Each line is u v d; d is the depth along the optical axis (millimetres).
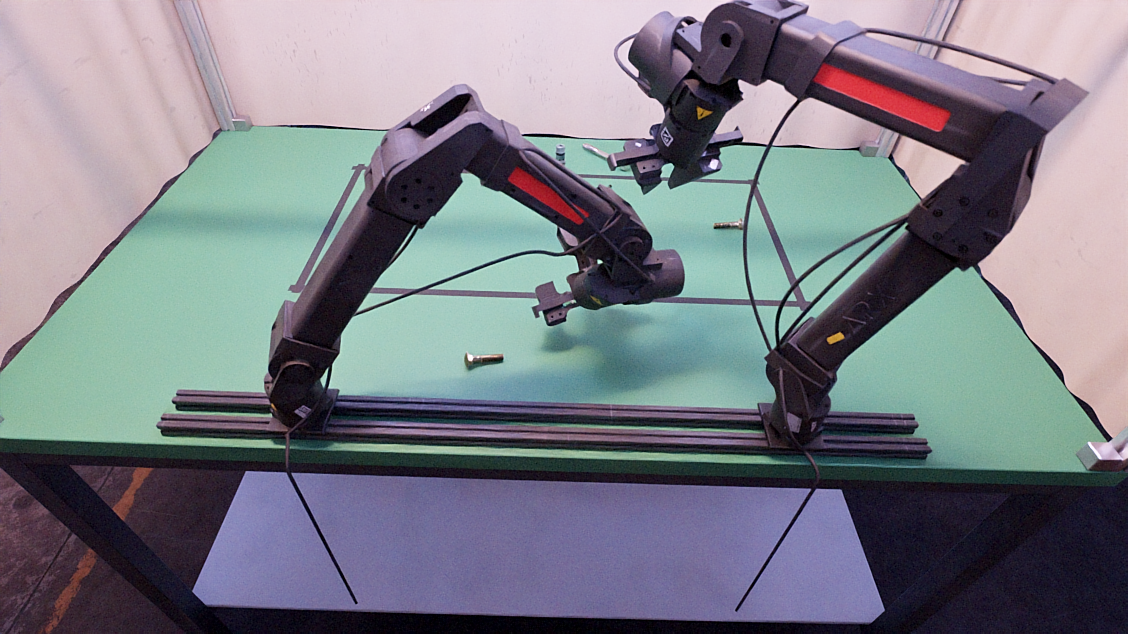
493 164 563
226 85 1287
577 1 1169
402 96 1308
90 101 955
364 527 1368
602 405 777
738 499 1457
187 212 1090
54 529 1569
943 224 473
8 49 808
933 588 1058
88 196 962
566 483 1471
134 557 1009
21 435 732
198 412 768
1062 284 876
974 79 454
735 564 1338
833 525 1416
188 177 1176
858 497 1733
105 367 816
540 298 827
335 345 666
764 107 1317
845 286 1006
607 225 638
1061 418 815
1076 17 870
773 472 760
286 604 1238
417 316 913
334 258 595
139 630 1400
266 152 1258
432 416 771
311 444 740
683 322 926
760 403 781
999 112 427
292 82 1287
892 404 822
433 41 1226
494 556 1331
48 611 1421
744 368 861
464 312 924
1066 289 868
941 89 445
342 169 1219
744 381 843
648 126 1347
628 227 660
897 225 507
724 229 1115
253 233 1051
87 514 901
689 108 599
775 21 497
